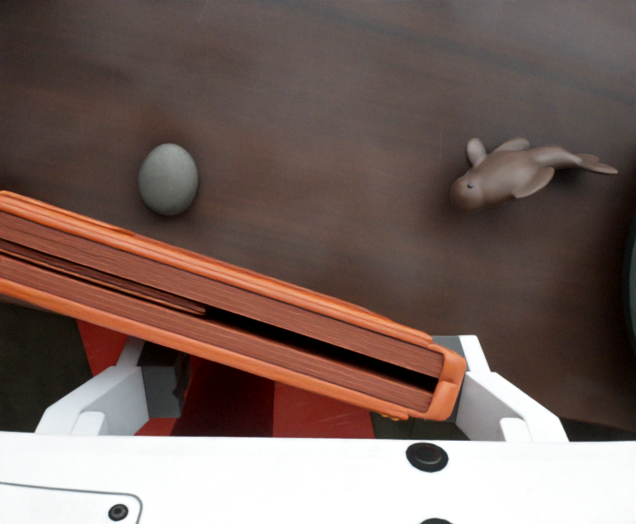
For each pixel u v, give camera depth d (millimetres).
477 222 312
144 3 284
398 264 313
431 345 127
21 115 289
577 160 294
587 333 326
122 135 294
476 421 155
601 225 316
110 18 284
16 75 286
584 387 332
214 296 125
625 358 330
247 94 294
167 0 284
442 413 127
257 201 303
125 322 124
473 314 321
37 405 1181
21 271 123
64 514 105
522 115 304
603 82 303
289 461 116
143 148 296
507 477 115
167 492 110
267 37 290
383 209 308
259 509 107
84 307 123
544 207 313
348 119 299
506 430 135
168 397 158
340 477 114
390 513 108
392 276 314
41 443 119
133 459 116
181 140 296
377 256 312
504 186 276
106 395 143
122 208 300
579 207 314
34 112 290
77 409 137
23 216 123
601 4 296
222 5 286
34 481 110
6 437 120
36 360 1165
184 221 303
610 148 309
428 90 299
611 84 303
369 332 127
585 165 291
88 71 288
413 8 292
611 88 304
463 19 294
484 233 313
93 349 1155
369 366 143
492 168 280
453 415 162
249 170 301
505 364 327
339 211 307
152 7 285
